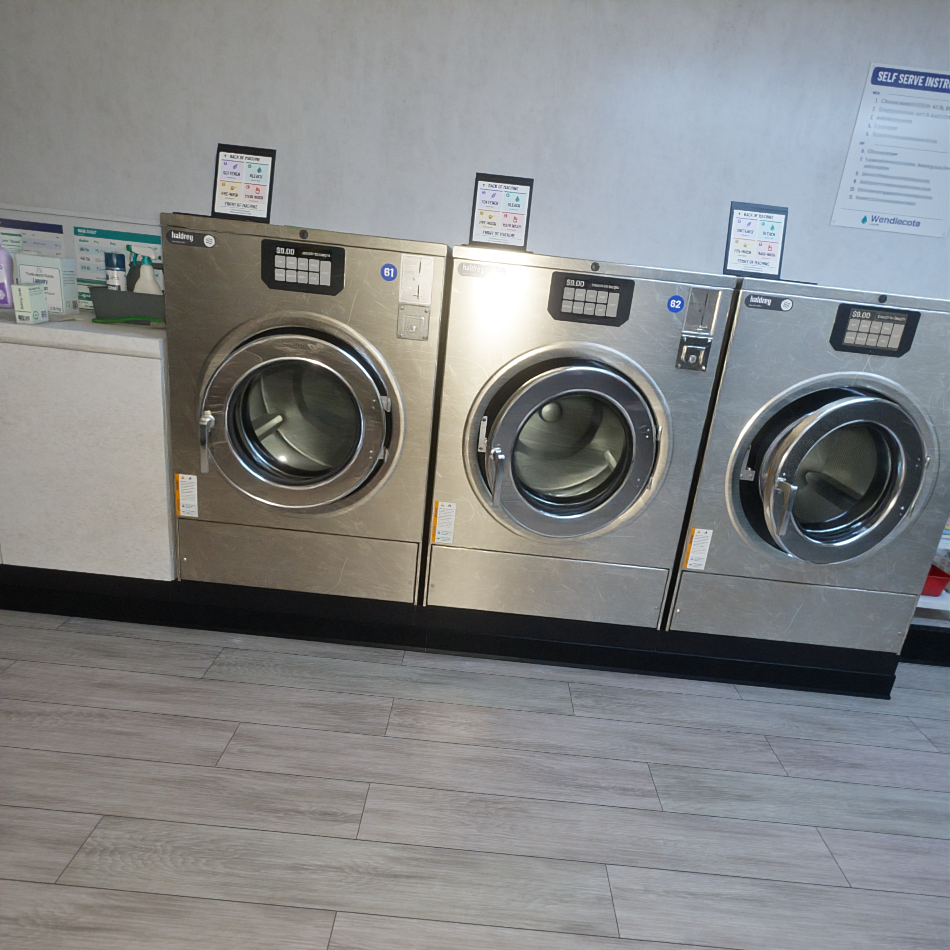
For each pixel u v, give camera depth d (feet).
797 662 7.439
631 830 5.275
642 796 5.649
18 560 7.150
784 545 6.486
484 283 6.185
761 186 9.603
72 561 7.141
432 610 7.320
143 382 6.505
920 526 6.867
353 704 6.425
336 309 6.286
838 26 8.959
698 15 8.950
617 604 7.226
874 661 7.416
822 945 4.485
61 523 7.002
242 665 6.843
